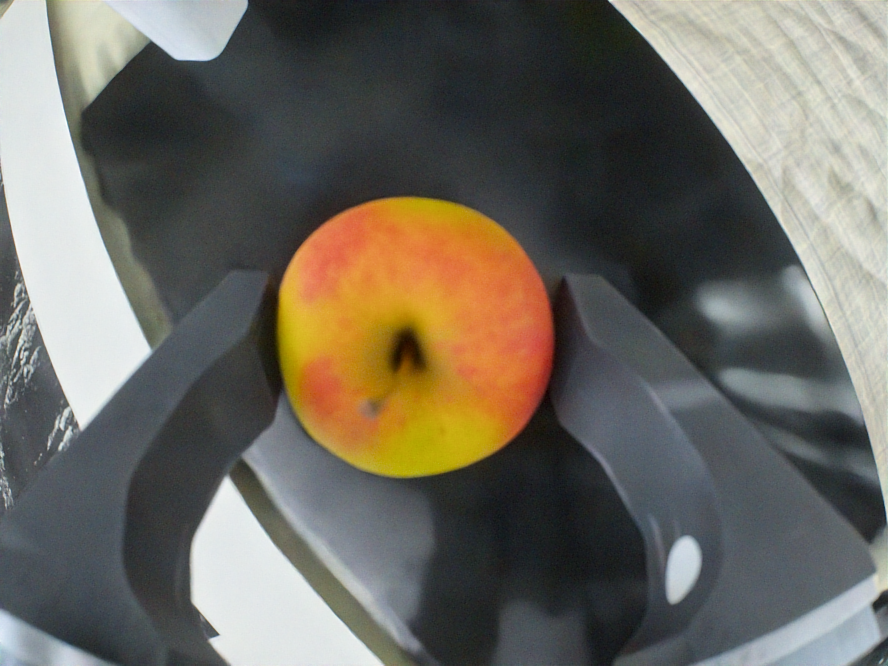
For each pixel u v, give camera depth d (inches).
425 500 5.18
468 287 3.08
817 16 4.83
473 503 5.15
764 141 4.92
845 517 4.83
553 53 5.13
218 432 3.01
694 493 2.46
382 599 5.21
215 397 2.88
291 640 5.11
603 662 5.04
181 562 2.42
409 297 3.10
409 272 3.06
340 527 5.25
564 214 5.12
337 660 5.03
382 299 3.09
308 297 3.09
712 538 2.11
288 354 3.23
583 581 5.08
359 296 3.05
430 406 3.15
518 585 5.12
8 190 5.62
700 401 2.78
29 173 5.52
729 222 5.00
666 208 5.05
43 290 5.48
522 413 3.37
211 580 5.23
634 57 5.07
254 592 5.13
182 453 2.58
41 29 5.50
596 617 5.06
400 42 5.23
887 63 4.72
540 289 3.47
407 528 5.19
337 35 5.28
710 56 4.96
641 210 5.07
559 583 5.09
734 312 4.99
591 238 5.10
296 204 5.29
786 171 4.90
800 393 4.92
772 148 4.91
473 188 5.17
